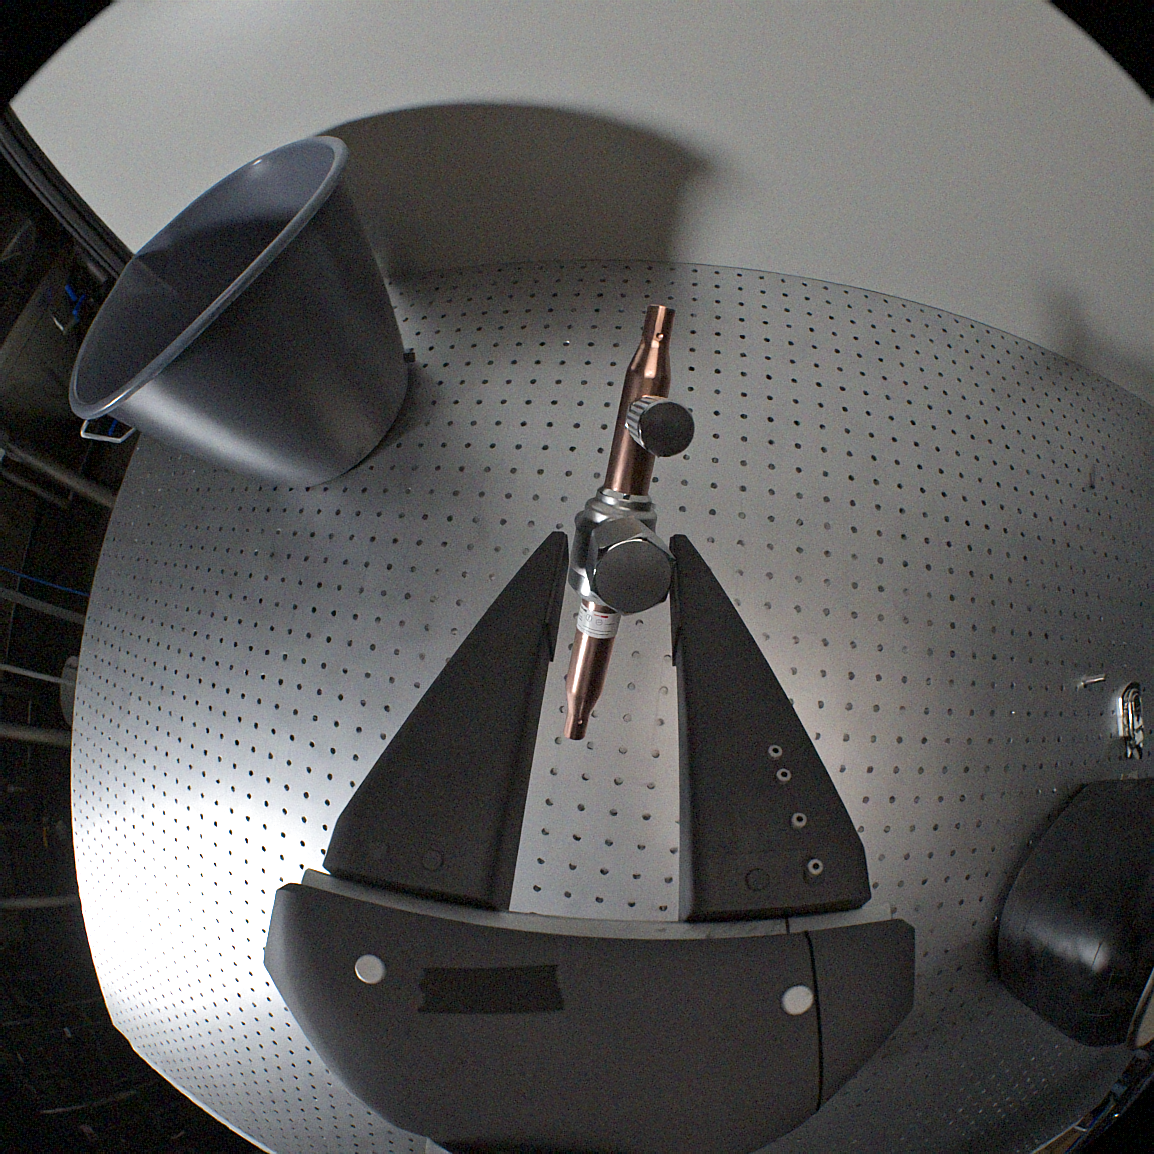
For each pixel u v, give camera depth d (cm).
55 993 98.1
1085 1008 11.5
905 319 45.7
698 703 12.1
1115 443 38.1
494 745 11.3
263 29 16.3
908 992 6.0
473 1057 5.8
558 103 31.6
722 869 8.8
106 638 50.7
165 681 47.2
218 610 48.1
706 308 48.7
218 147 30.3
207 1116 94.3
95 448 197.2
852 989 6.2
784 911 8.3
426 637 43.8
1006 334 43.7
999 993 26.6
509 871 10.2
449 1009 6.5
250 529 49.9
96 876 42.3
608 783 38.9
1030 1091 17.7
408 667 43.4
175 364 23.4
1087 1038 9.5
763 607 40.6
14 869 116.7
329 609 45.9
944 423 42.2
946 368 43.6
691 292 49.5
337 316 32.3
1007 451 40.4
